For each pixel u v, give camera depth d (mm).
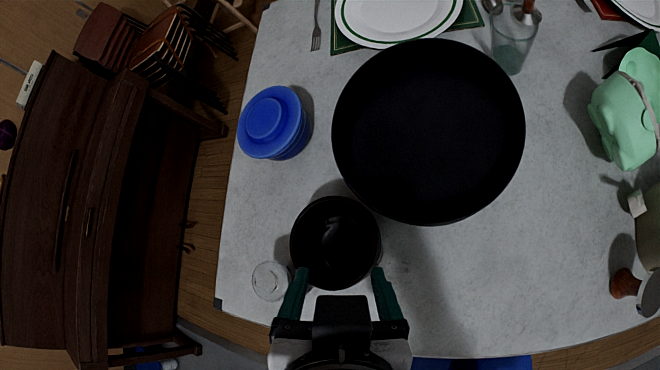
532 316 218
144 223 1353
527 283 239
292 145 419
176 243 1528
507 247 270
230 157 1628
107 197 975
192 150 1727
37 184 842
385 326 143
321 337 120
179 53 1430
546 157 273
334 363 104
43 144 885
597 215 206
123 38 1450
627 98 141
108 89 1151
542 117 288
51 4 1099
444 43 349
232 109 1767
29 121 820
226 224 509
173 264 1481
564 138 262
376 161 399
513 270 255
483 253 285
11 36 884
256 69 615
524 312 226
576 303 186
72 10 1249
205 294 1393
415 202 351
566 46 282
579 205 227
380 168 393
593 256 193
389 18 462
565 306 195
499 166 304
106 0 1477
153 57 1244
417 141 377
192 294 1441
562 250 225
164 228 1469
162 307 1344
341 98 402
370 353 110
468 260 292
